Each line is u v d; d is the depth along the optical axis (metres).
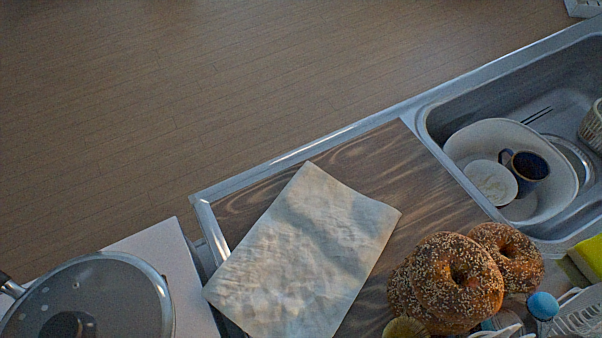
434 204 0.640
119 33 2.194
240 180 0.671
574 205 0.839
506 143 0.883
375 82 1.927
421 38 2.119
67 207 1.547
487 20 2.201
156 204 1.548
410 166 0.685
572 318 0.535
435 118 0.809
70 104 1.878
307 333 0.521
